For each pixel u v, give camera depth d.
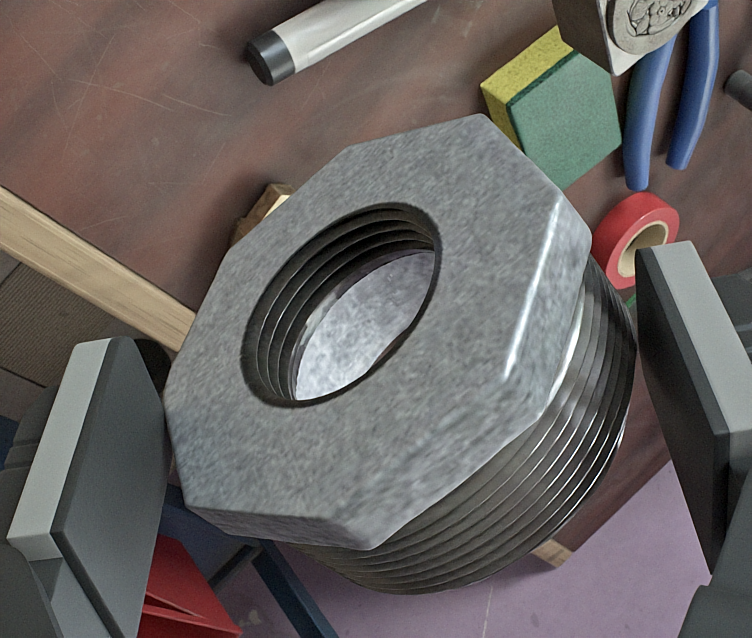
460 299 0.119
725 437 0.098
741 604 0.075
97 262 0.406
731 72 0.584
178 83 0.375
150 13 0.350
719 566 0.084
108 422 0.123
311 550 0.129
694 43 0.530
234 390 0.136
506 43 0.462
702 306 0.113
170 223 0.417
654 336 0.124
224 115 0.397
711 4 0.511
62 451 0.115
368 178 0.146
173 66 0.369
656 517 0.939
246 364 0.138
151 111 0.376
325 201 0.150
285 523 0.118
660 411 0.128
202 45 0.371
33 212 0.374
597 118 0.497
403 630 1.013
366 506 0.112
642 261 0.123
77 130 0.363
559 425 0.121
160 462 0.139
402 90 0.444
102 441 0.120
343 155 0.154
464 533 0.123
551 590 0.959
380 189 0.143
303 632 0.982
